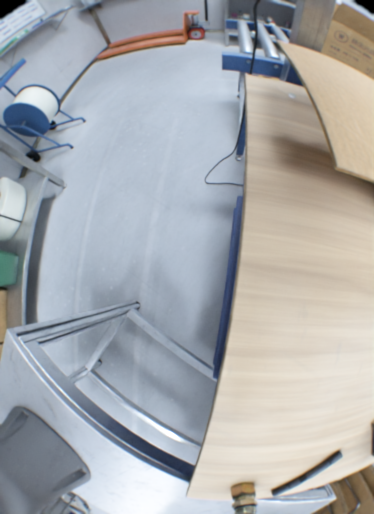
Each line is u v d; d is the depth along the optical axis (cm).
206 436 16.0
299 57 7.9
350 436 13.2
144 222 94.0
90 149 102.6
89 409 23.7
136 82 105.0
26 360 22.3
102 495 18.9
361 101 7.1
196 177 92.7
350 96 7.2
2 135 72.7
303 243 16.4
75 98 112.9
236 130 92.4
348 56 18.7
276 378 15.8
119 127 101.4
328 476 12.3
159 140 96.9
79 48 86.5
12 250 82.2
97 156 101.2
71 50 79.8
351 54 16.9
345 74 7.3
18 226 81.8
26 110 58.8
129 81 106.2
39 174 79.5
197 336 87.5
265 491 13.7
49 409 21.3
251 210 17.1
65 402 21.4
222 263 88.5
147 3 55.4
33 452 13.8
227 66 36.0
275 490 13.0
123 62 111.8
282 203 16.8
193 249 90.4
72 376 67.0
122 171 97.9
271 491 13.2
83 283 95.9
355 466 11.4
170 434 71.6
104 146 101.3
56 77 90.2
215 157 92.4
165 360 88.3
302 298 16.1
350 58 19.1
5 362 23.1
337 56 21.9
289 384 15.5
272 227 16.8
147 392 88.1
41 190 82.7
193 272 89.7
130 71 108.1
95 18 61.7
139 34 110.5
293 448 14.4
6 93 52.2
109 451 19.7
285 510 13.7
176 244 91.4
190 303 88.9
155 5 60.7
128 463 19.2
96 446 20.0
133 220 94.8
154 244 92.6
